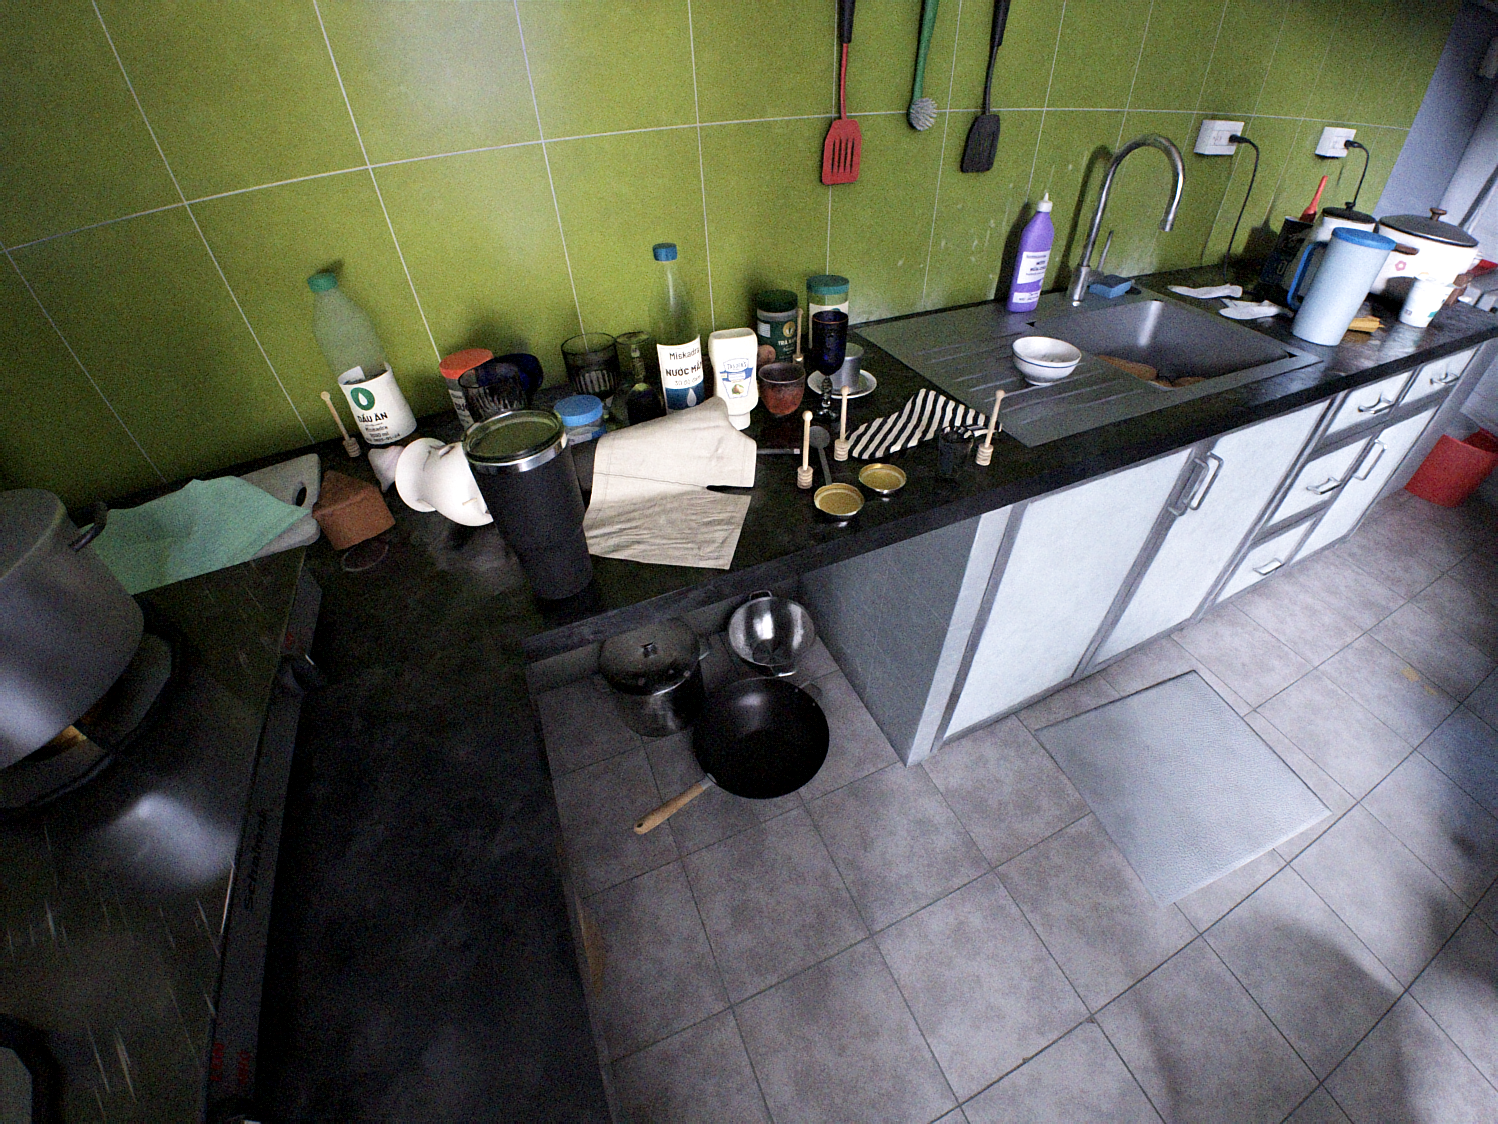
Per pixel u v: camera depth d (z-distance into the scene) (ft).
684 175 3.030
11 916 1.042
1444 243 3.928
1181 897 3.588
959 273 4.100
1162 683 4.854
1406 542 6.059
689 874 3.909
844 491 2.526
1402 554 5.914
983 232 3.963
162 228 2.266
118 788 1.287
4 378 2.285
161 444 2.763
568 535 1.946
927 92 3.224
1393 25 4.131
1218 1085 2.827
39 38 1.718
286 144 2.290
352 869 1.411
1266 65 3.944
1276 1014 3.039
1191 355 4.193
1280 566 5.038
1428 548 5.966
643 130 2.823
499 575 2.229
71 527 1.305
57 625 1.195
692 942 3.591
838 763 4.486
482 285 2.974
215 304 2.525
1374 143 4.961
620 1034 3.224
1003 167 3.707
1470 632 5.031
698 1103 2.969
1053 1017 3.174
